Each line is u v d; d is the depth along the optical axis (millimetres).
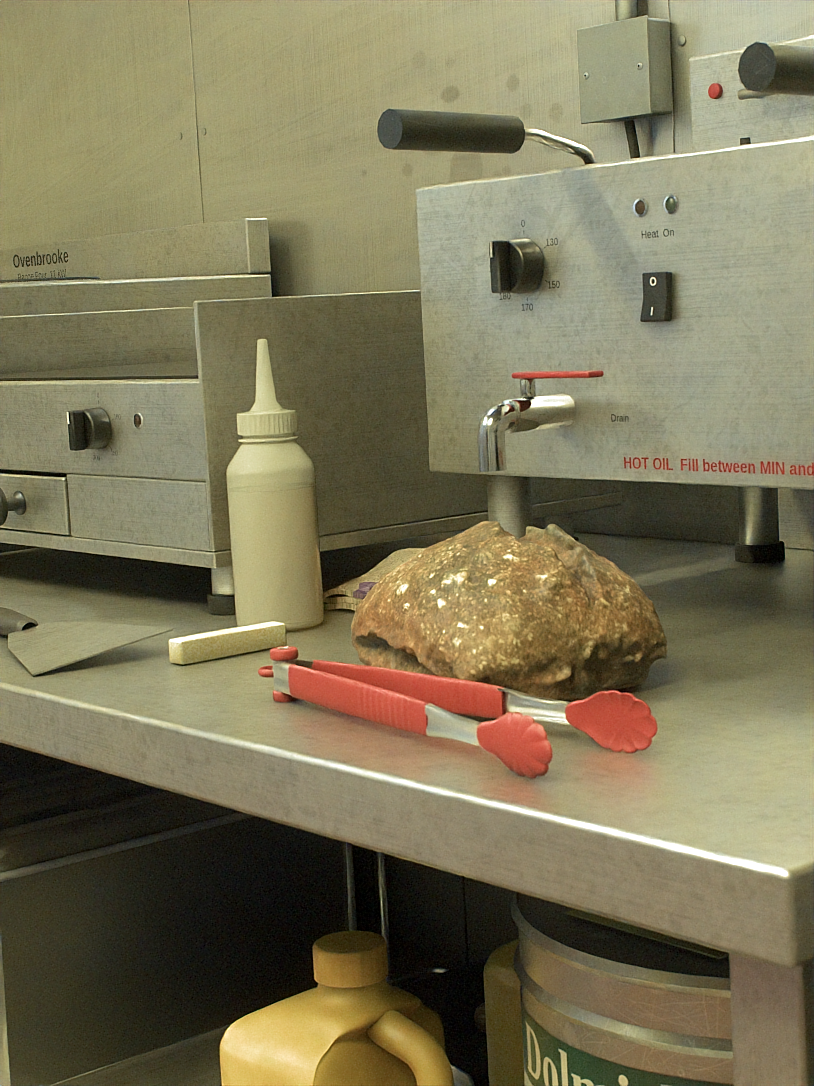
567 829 809
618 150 1714
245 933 1756
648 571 1512
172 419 1385
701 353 1155
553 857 818
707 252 1142
